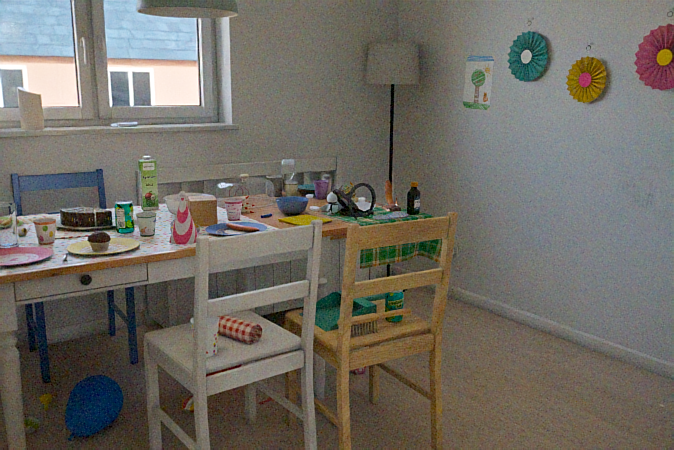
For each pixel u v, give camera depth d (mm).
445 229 2135
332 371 2982
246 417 2513
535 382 2882
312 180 4033
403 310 2280
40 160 3125
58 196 3200
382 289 2076
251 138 3743
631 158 2970
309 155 3988
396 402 2690
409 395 2752
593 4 3039
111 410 2416
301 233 1965
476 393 2774
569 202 3272
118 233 2387
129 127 3309
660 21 2788
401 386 2835
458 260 3981
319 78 3932
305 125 3934
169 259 2128
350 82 4065
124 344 3283
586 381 2894
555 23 3221
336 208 2752
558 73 3239
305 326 2096
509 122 3531
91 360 3088
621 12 2929
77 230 2434
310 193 3255
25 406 2639
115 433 2436
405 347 2206
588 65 3072
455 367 3033
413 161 4221
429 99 4030
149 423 2259
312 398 2157
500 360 3114
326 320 2337
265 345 2112
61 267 1938
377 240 2003
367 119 4191
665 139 2829
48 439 2392
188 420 2535
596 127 3099
